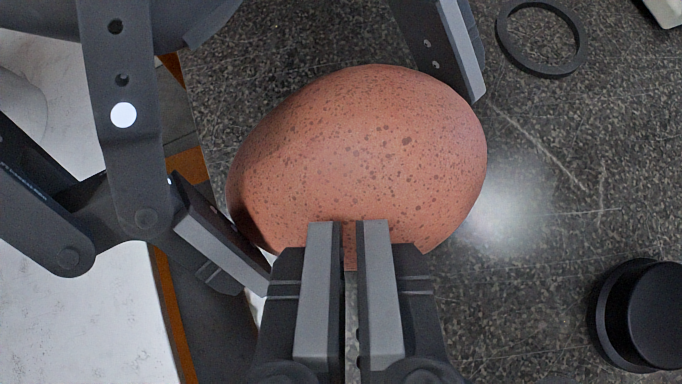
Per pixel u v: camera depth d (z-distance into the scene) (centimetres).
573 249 25.1
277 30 30.8
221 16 7.6
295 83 29.5
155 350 39.0
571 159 26.6
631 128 26.9
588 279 24.5
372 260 7.8
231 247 10.1
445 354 6.3
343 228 10.3
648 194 25.6
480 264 25.4
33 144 8.3
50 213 7.2
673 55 28.2
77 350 39.4
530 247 25.4
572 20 28.5
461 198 10.8
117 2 5.9
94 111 6.5
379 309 6.7
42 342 39.9
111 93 6.5
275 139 10.7
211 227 9.5
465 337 24.3
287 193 10.4
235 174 11.6
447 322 24.7
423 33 11.4
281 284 8.0
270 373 5.6
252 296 25.9
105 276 41.3
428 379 5.3
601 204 25.7
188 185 10.6
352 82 10.6
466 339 24.3
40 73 49.4
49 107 47.7
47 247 7.5
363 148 9.8
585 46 27.9
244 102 29.4
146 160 7.9
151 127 7.2
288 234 10.9
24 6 5.6
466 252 25.7
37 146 8.4
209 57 30.7
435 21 10.5
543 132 27.3
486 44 29.3
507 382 23.4
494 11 30.0
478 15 30.0
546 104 27.8
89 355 39.2
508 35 29.4
